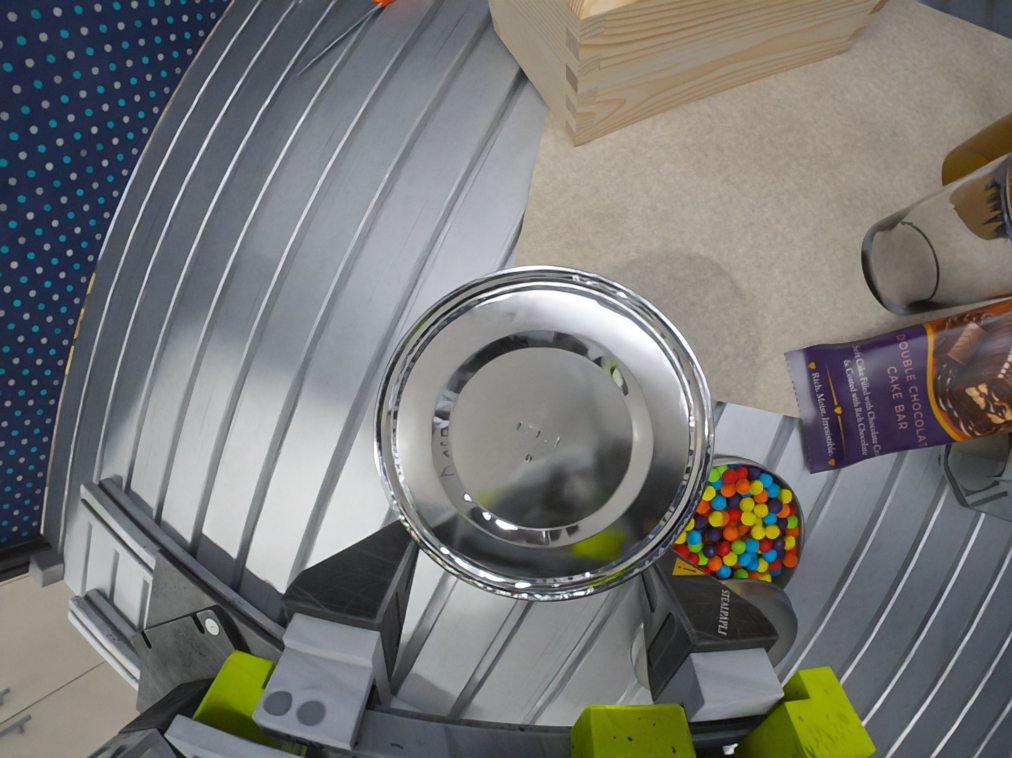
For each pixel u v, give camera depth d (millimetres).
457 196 258
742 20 154
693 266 224
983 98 189
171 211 286
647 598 119
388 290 253
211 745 58
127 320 290
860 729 60
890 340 167
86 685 653
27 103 187
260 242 269
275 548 262
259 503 274
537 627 235
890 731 192
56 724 538
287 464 261
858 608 203
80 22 190
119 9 209
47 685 592
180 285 282
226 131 280
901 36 200
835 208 210
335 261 259
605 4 129
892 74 202
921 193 200
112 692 681
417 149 253
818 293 212
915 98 199
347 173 260
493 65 248
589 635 242
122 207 297
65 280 276
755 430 220
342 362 256
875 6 160
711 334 222
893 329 203
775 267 217
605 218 232
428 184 251
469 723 82
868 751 55
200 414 274
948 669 188
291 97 271
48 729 519
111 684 697
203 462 272
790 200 215
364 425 253
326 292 259
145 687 243
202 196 280
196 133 285
